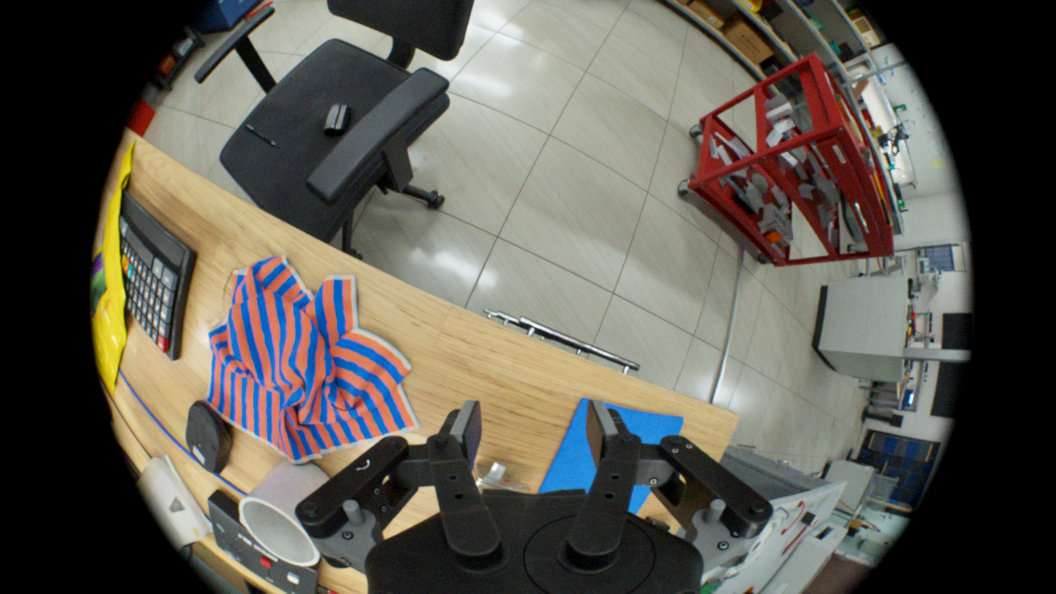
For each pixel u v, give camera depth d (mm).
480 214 1007
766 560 362
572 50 1122
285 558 118
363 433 235
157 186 143
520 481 273
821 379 1684
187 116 566
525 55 1061
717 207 1152
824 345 1463
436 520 64
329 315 227
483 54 1013
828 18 613
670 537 54
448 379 259
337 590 198
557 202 1077
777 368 1438
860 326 1184
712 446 342
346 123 459
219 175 703
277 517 158
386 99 308
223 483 170
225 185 720
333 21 809
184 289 166
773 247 1168
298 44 767
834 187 888
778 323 1435
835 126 415
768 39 1225
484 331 269
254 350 177
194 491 142
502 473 252
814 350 1614
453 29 354
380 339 237
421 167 956
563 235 1079
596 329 1104
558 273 1071
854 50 662
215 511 131
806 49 1079
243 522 118
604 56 1166
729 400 1303
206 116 628
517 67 1050
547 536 60
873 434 2187
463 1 293
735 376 1313
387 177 571
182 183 165
